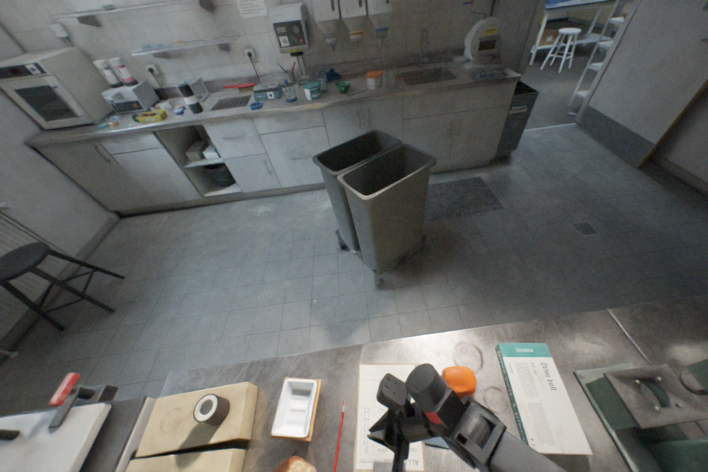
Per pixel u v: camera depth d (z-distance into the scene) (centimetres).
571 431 54.2
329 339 163.1
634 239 194.5
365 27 222.4
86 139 203.9
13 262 157.7
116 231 255.5
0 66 179.5
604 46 290.6
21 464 57.8
